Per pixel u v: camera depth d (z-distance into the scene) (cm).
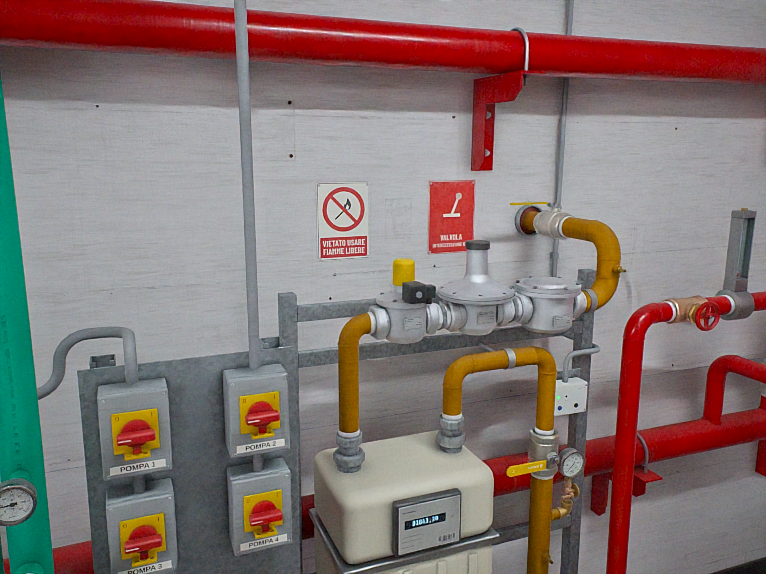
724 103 232.5
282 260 182.8
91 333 115.4
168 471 121.2
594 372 233.7
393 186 191.2
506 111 200.6
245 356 122.6
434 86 190.2
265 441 120.3
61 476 171.6
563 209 215.4
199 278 175.2
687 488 262.9
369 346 170.8
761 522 283.8
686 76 201.8
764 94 238.6
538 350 172.4
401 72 185.7
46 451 169.1
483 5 191.3
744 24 229.0
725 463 268.5
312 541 203.3
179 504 123.2
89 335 115.3
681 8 217.8
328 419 197.5
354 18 162.5
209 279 176.2
